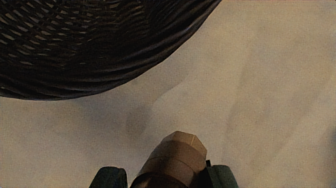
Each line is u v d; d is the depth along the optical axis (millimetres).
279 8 170
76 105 229
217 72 196
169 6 133
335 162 214
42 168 271
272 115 204
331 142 207
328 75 184
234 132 216
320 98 192
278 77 190
